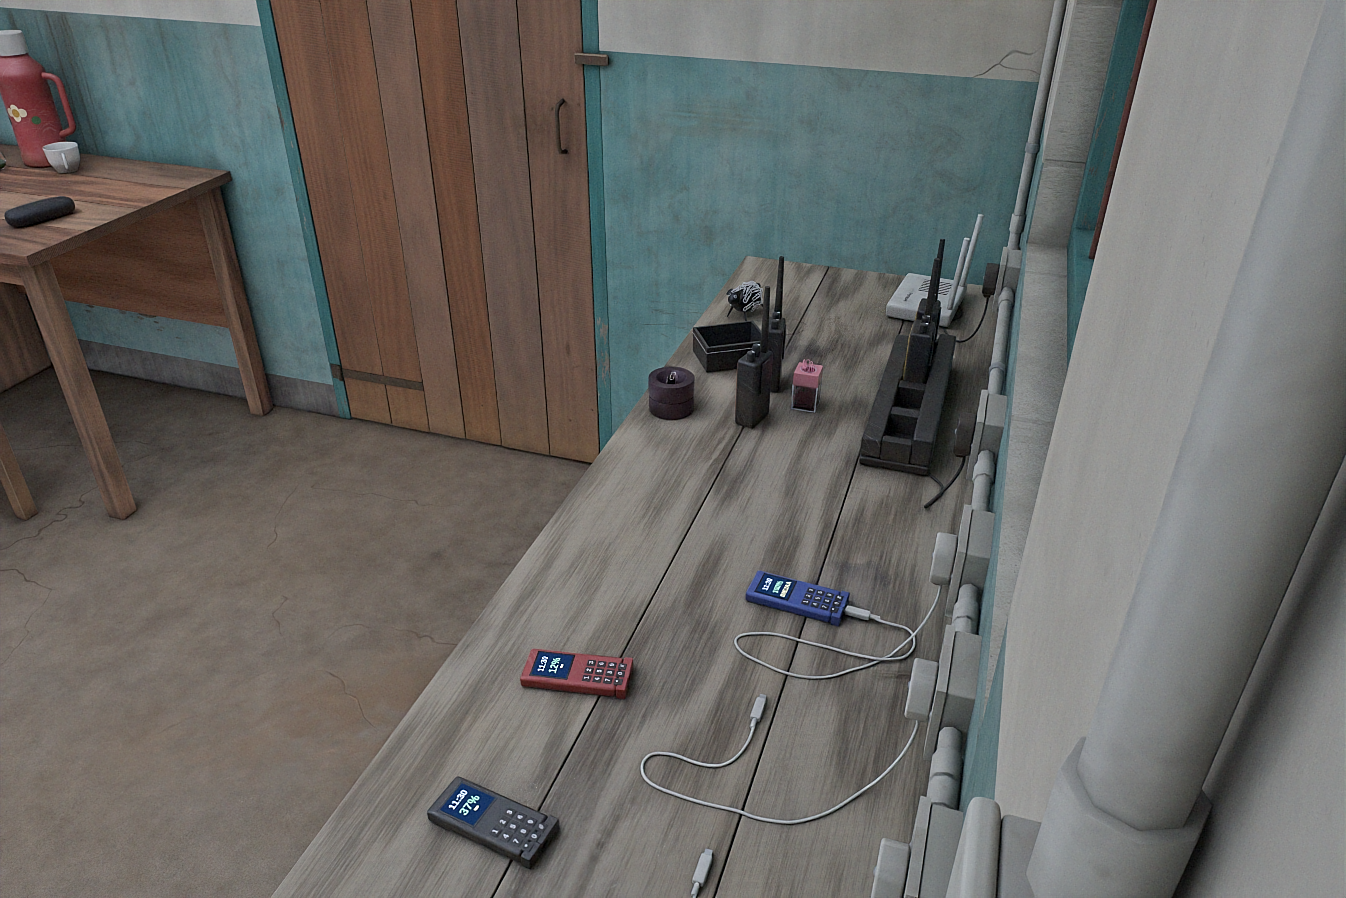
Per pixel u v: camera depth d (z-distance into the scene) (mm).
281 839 1840
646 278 2537
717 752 1005
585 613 1180
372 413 3076
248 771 1971
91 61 2740
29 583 2449
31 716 2088
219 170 2780
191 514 2695
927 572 1247
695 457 1469
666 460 1462
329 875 886
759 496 1385
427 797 957
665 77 2260
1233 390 130
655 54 2241
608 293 2595
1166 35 410
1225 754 173
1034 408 1161
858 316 1890
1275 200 121
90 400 2502
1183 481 142
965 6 1996
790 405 1601
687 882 882
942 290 1915
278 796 1921
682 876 887
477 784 954
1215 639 145
